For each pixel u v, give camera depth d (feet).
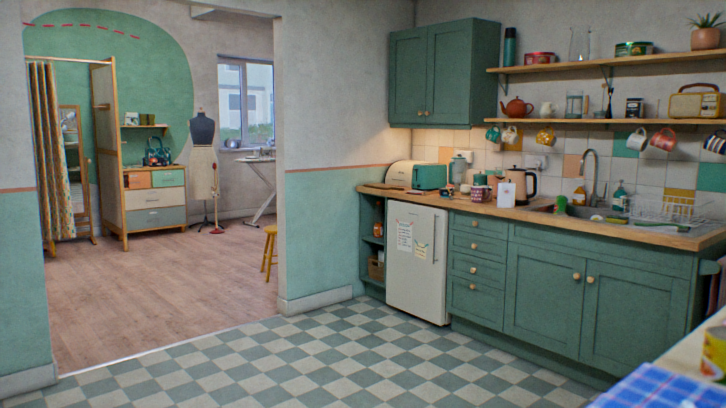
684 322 7.469
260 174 24.272
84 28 18.702
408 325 11.525
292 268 11.897
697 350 3.959
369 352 10.168
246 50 23.001
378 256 13.095
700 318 7.700
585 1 9.996
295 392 8.653
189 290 13.736
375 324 11.564
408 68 12.433
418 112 12.142
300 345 10.454
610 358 8.399
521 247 9.466
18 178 8.157
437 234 10.962
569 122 9.744
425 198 11.042
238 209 23.743
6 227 8.134
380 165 13.328
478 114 11.360
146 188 19.434
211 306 12.580
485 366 9.632
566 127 10.545
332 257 12.652
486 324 10.265
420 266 11.452
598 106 9.999
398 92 12.777
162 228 20.030
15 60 7.937
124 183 17.874
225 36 22.272
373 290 13.250
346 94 12.295
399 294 12.081
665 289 7.625
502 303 9.915
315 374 9.270
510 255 9.668
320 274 12.470
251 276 15.007
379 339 10.775
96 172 19.576
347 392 8.668
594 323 8.524
